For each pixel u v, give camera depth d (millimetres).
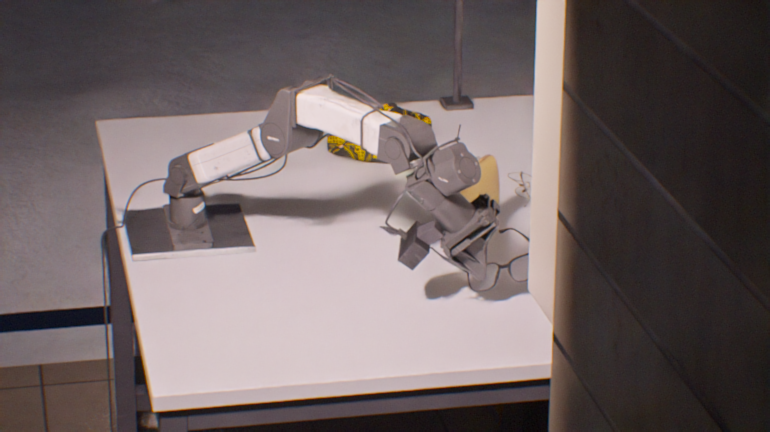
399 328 3210
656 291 2065
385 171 3877
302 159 3936
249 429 4653
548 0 2503
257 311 3268
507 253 3501
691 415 1986
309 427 4664
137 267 3434
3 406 4754
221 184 3806
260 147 3344
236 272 3416
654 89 2028
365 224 3622
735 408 1864
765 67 1736
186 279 3387
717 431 1916
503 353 3127
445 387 3088
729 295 1859
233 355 3115
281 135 3285
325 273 3414
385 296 3327
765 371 1784
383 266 3444
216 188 3786
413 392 3080
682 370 2003
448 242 3176
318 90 3269
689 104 1930
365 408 3074
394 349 3138
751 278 1802
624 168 2142
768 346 1773
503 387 3108
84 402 4775
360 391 3050
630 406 2178
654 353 2085
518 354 3124
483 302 3306
